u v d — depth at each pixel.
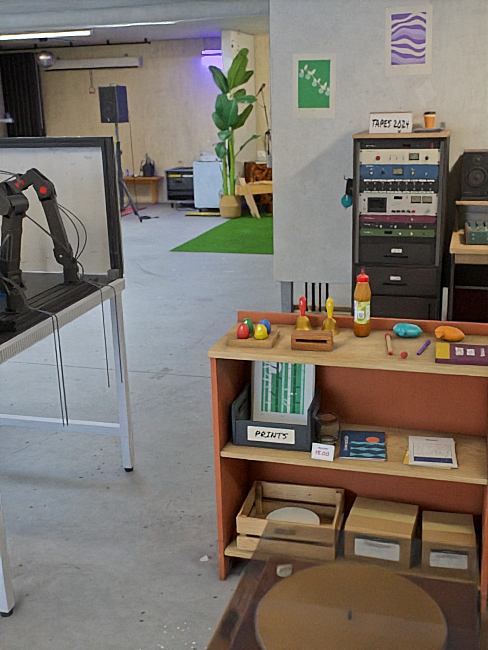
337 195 5.346
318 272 5.540
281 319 2.719
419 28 4.900
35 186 2.848
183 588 2.673
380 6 4.929
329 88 5.159
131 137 12.549
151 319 5.964
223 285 6.984
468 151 4.814
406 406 2.684
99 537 3.000
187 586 2.683
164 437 3.873
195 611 2.551
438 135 4.540
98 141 3.128
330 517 2.848
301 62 5.162
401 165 4.681
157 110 12.299
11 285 2.580
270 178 11.037
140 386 4.573
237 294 6.650
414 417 2.687
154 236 9.592
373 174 4.742
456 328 2.487
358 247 4.897
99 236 3.293
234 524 2.788
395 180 4.716
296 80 5.204
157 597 2.628
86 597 2.639
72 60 12.320
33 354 5.209
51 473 3.529
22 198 2.490
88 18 7.807
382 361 2.320
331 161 5.292
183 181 11.841
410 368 2.290
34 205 3.332
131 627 2.482
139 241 9.280
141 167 12.457
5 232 2.498
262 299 6.463
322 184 5.353
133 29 10.113
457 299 5.441
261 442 2.585
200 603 2.591
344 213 5.367
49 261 3.375
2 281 2.556
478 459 2.466
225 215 10.832
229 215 10.813
